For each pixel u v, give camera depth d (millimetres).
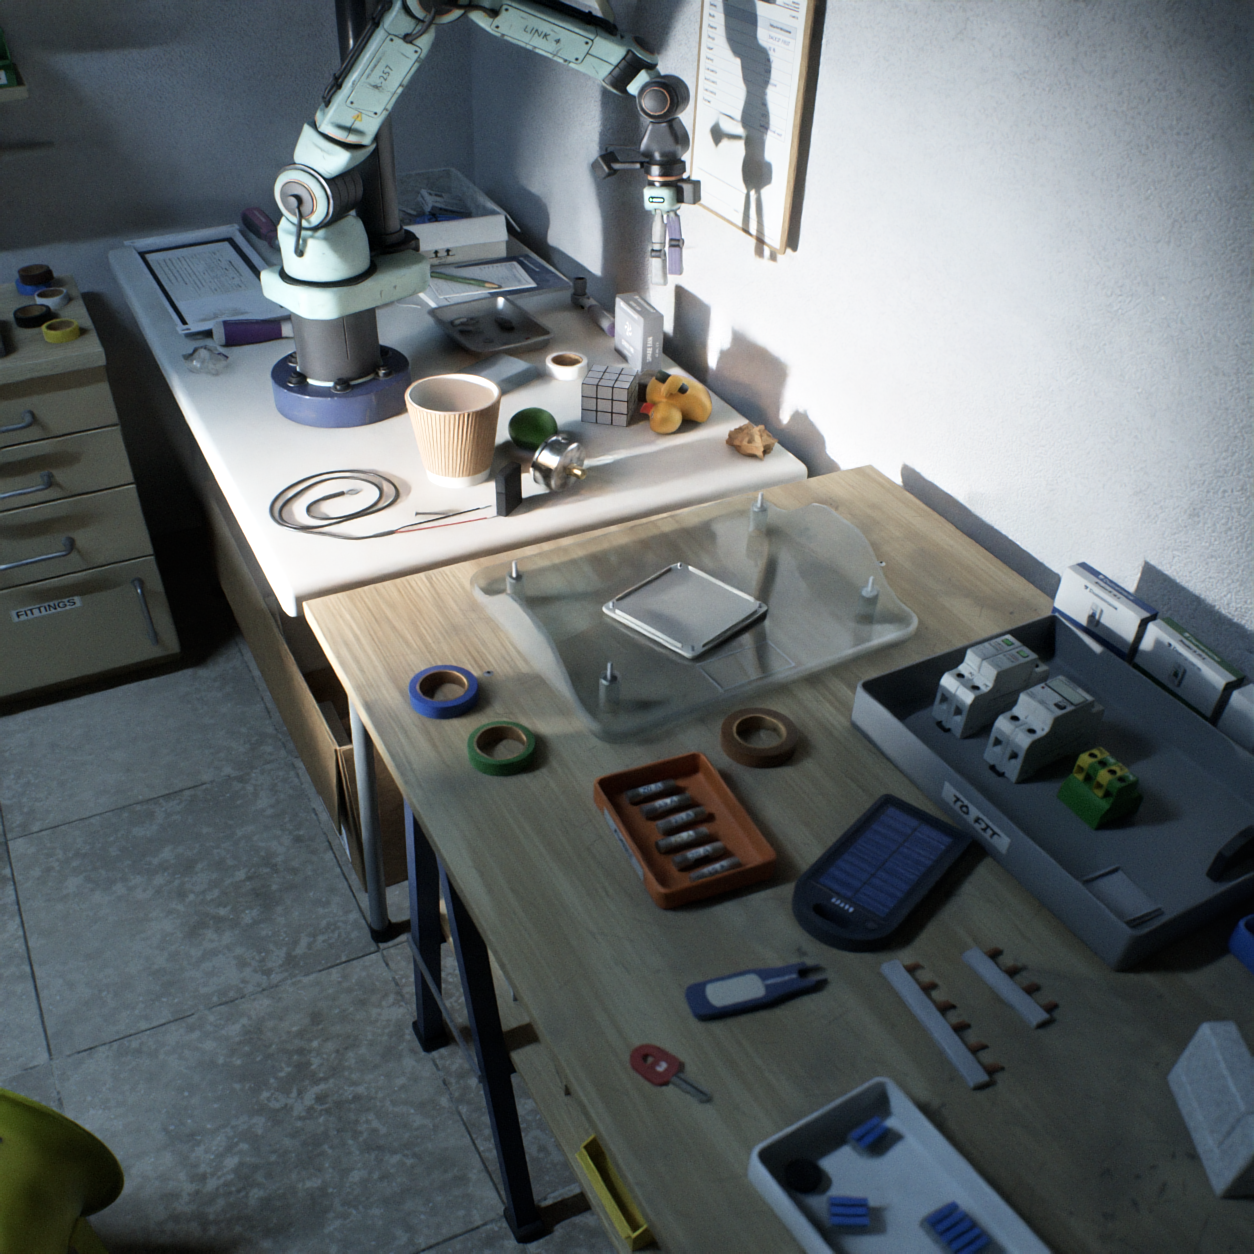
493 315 1793
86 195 1972
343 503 1382
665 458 1481
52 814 1944
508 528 1350
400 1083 1590
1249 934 822
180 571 2481
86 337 1806
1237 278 937
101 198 1986
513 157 2085
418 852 1237
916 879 875
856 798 957
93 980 1696
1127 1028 794
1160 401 1041
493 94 2080
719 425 1551
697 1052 774
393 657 1078
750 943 844
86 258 2035
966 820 922
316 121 1316
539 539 1356
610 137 1760
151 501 2369
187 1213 1434
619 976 819
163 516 2401
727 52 1413
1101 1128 736
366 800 1578
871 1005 805
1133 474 1093
